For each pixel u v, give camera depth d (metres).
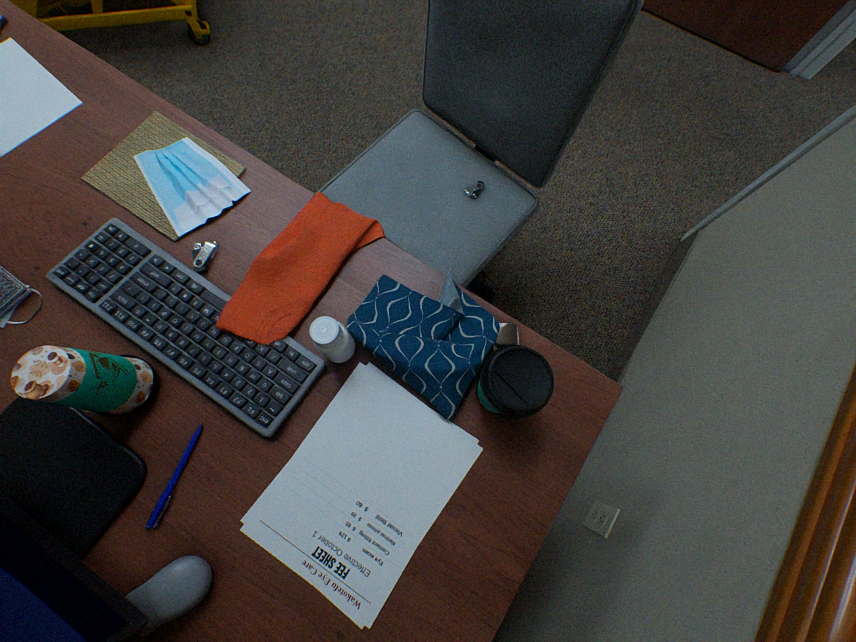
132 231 0.602
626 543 0.728
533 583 0.959
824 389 0.544
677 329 1.073
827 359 0.569
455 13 0.774
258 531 0.503
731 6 1.616
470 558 0.503
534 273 1.426
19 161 0.645
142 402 0.529
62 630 0.325
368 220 0.620
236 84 1.623
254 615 0.481
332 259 0.593
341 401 0.551
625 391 1.139
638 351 1.232
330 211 0.618
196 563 0.471
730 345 0.804
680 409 0.828
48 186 0.634
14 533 0.376
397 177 0.987
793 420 0.558
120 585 0.486
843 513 0.406
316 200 0.631
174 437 0.534
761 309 0.783
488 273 1.422
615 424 1.069
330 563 0.495
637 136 1.604
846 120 0.918
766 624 0.425
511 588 0.496
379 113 1.603
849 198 0.747
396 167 0.992
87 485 0.505
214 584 0.489
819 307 0.645
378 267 0.611
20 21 0.723
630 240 1.473
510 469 0.534
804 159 1.005
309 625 0.479
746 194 1.187
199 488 0.518
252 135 1.557
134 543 0.499
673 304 1.204
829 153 0.912
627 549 0.716
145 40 1.671
